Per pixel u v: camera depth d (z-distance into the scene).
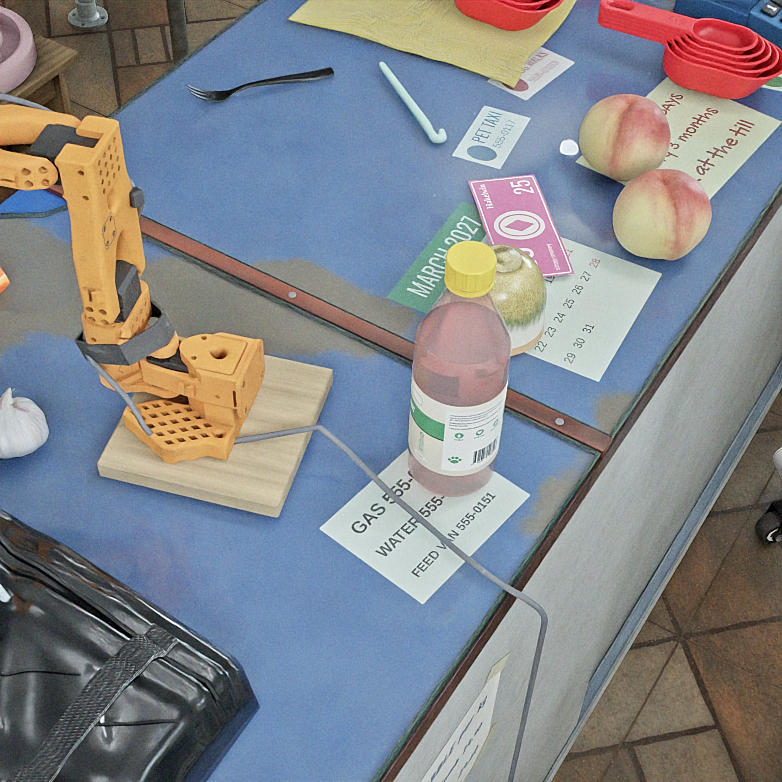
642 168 1.203
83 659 0.814
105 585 0.865
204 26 3.029
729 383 1.706
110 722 0.799
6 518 0.868
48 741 0.774
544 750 1.545
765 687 1.916
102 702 0.798
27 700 0.783
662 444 1.425
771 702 1.900
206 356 0.952
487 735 1.155
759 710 1.891
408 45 1.379
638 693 1.905
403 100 1.309
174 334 0.963
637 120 1.182
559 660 1.339
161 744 0.800
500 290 1.044
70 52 2.496
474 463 0.954
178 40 2.595
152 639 0.841
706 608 2.005
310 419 1.009
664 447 1.447
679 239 1.119
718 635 1.974
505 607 0.941
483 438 0.936
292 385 1.032
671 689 1.911
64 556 0.872
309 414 1.012
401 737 0.853
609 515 1.221
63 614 0.829
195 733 0.817
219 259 1.153
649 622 1.986
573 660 1.429
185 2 3.095
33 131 0.865
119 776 0.785
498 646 1.026
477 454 0.947
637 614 1.837
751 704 1.897
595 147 1.205
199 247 1.163
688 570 2.051
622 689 1.909
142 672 0.825
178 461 0.979
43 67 2.461
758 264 1.477
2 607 0.815
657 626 1.982
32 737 0.772
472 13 1.396
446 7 1.431
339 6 1.427
